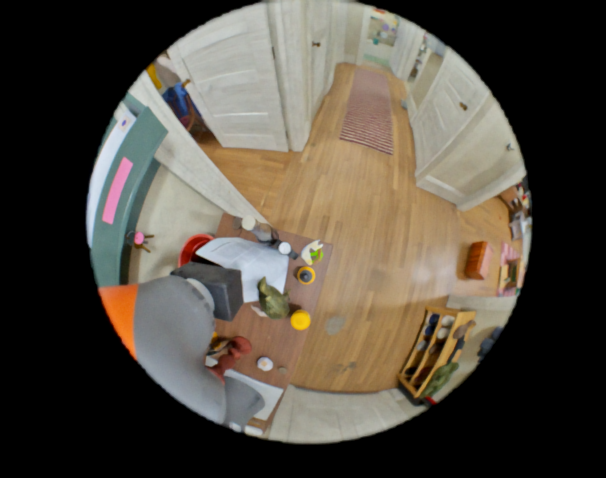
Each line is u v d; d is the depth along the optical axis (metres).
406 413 0.399
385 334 1.104
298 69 0.724
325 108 1.721
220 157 1.552
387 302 1.182
